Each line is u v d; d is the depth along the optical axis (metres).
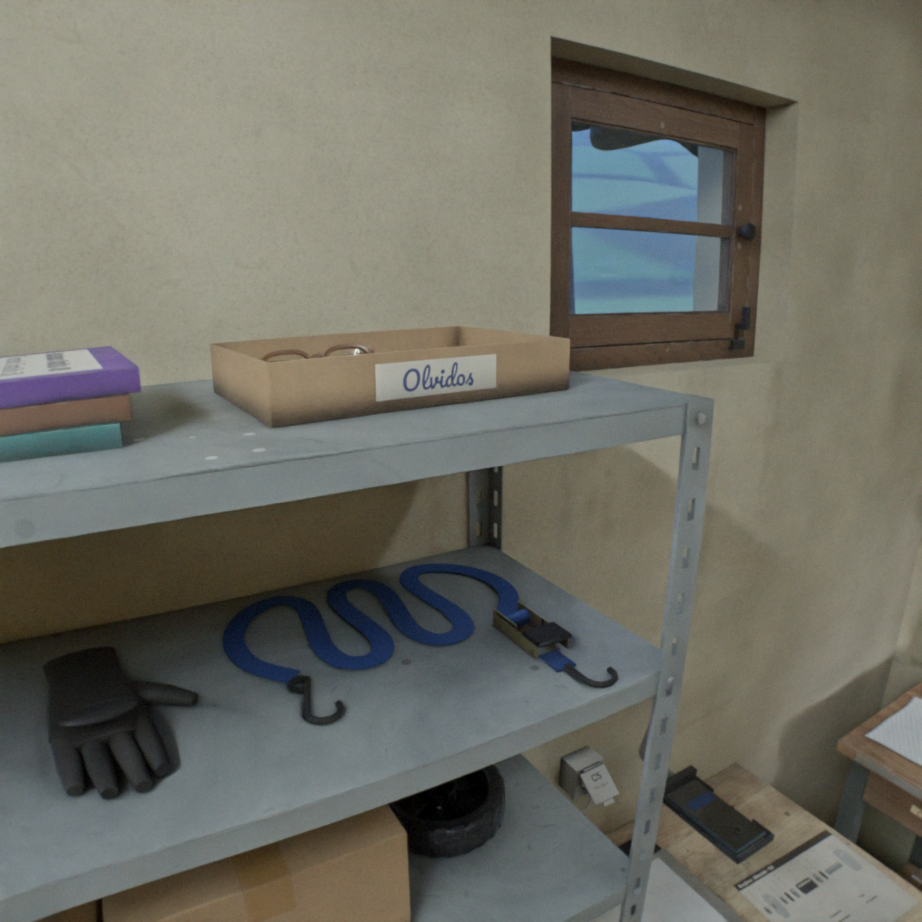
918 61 1.316
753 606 1.426
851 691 1.820
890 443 1.588
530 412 0.555
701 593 1.316
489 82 0.853
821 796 1.914
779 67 1.109
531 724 0.595
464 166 0.865
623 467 1.124
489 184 0.888
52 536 0.369
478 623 0.778
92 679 0.611
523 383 0.627
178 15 0.661
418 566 0.926
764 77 1.095
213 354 0.650
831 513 1.508
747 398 1.249
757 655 1.487
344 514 0.897
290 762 0.544
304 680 0.659
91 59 0.632
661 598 1.255
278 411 0.509
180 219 0.716
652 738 0.689
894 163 1.347
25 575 0.716
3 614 0.711
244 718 0.601
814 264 1.271
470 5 0.814
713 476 1.249
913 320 1.522
